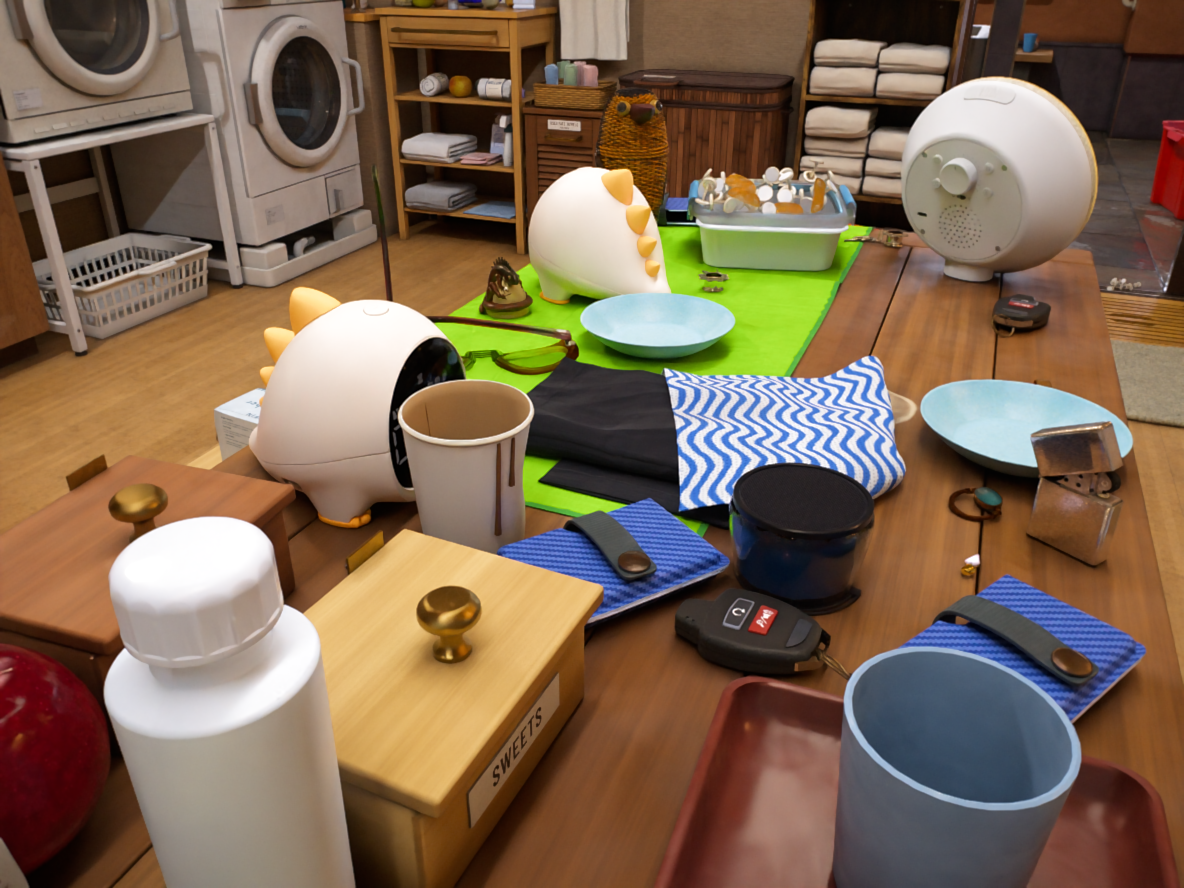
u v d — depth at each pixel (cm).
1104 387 66.2
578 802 34.0
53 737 29.5
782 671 39.3
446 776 27.5
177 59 279.4
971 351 72.0
